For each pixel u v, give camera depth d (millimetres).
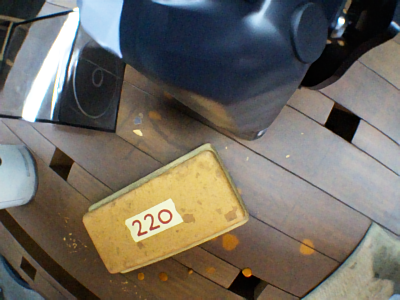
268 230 189
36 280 234
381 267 164
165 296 202
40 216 233
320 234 180
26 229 238
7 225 253
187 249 201
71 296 223
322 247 179
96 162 221
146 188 174
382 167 172
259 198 192
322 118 185
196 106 55
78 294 230
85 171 223
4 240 247
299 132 188
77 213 223
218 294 193
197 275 198
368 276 166
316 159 184
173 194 170
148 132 212
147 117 213
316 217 182
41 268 232
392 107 171
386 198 169
